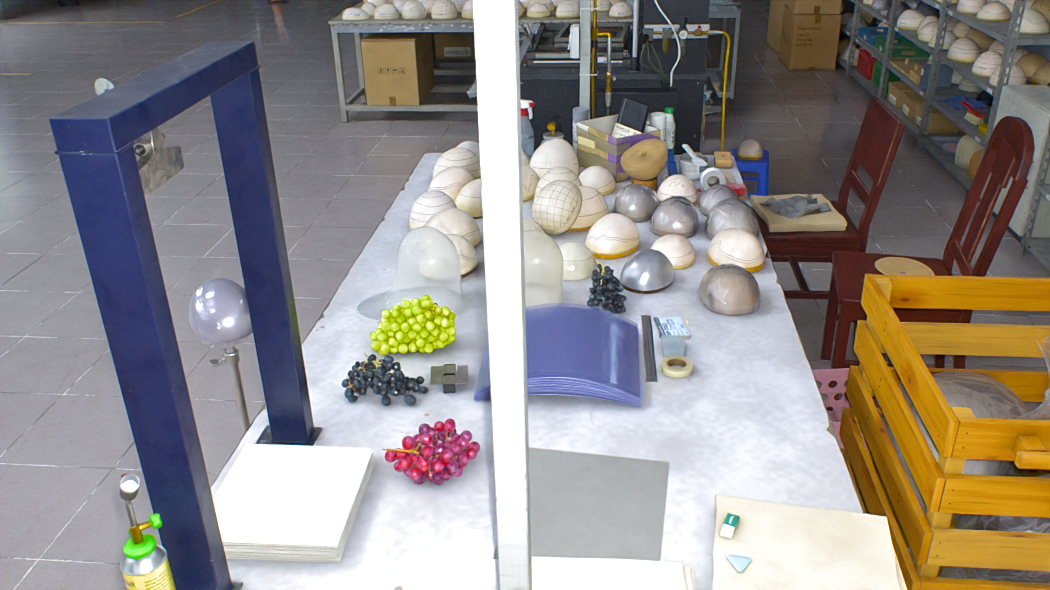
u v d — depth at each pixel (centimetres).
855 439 241.1
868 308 231.8
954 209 485.8
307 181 552.4
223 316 228.9
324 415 197.7
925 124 571.8
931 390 185.3
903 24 621.6
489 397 201.1
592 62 347.7
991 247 278.7
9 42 1002.9
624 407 197.8
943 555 189.8
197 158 599.8
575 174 309.0
